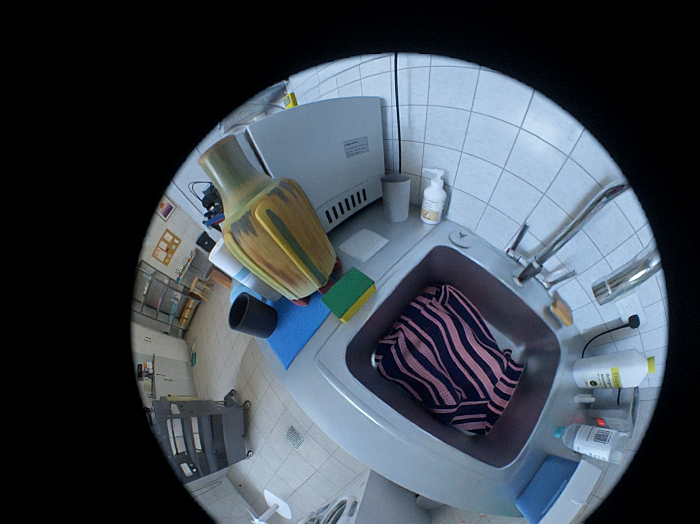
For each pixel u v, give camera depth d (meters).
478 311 0.439
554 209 0.139
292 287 0.210
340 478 0.806
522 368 0.365
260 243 0.114
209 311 1.281
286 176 0.137
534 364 0.326
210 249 1.234
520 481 0.154
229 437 0.555
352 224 0.350
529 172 0.120
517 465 0.171
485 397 0.357
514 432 0.240
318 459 0.855
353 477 0.818
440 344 0.393
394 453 0.201
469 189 0.243
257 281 0.204
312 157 0.141
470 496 0.159
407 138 0.186
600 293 0.052
